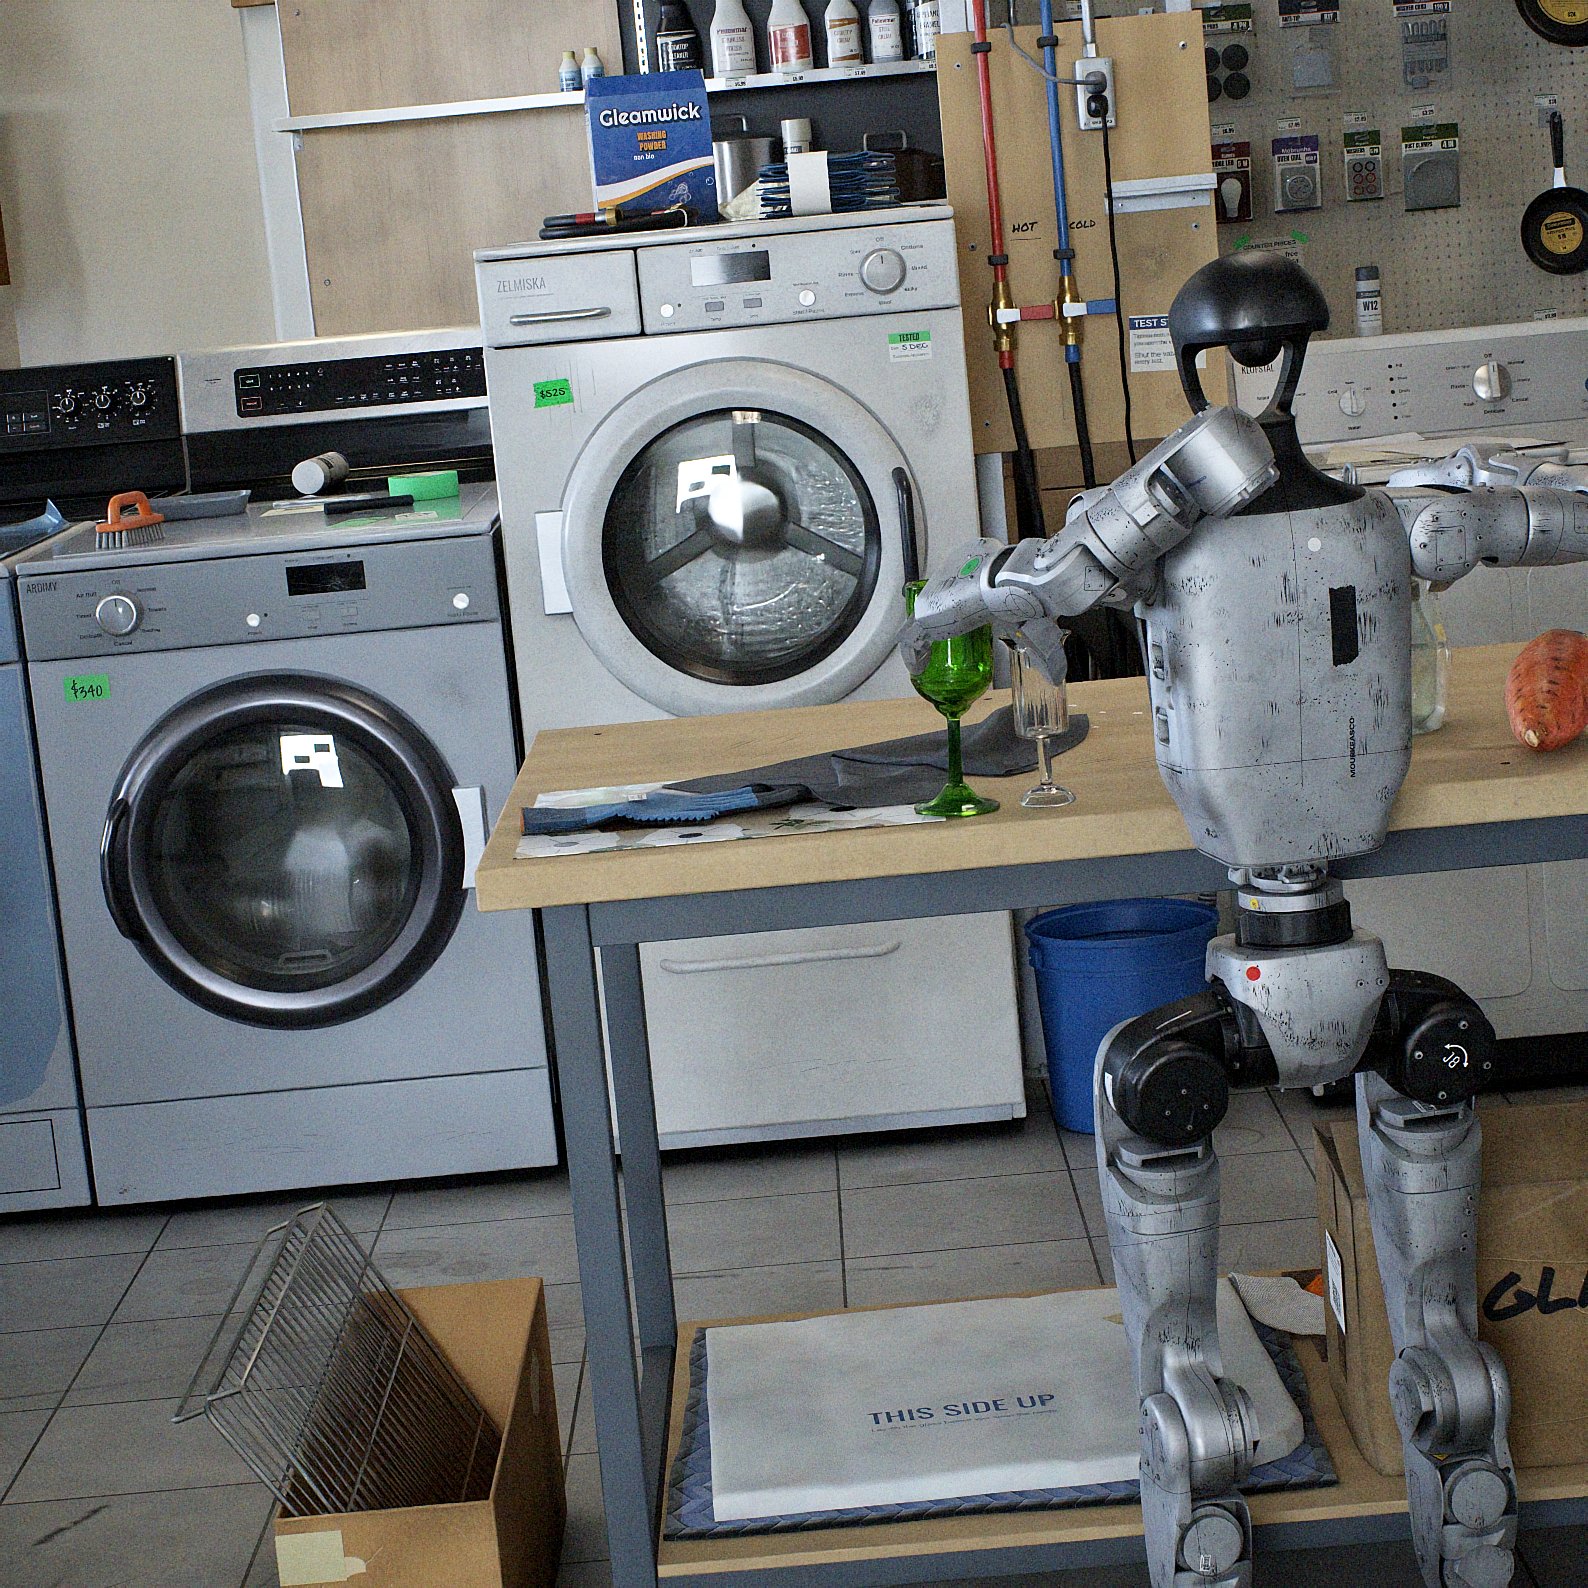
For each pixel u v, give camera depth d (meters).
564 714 5.111
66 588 5.051
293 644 5.075
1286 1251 4.564
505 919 5.146
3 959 5.160
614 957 3.754
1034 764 3.293
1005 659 5.474
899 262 4.971
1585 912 5.155
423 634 5.074
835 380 5.029
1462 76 7.982
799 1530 3.224
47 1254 5.072
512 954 5.155
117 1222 5.206
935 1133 5.283
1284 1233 4.641
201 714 5.040
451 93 7.899
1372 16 7.958
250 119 8.010
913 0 7.749
